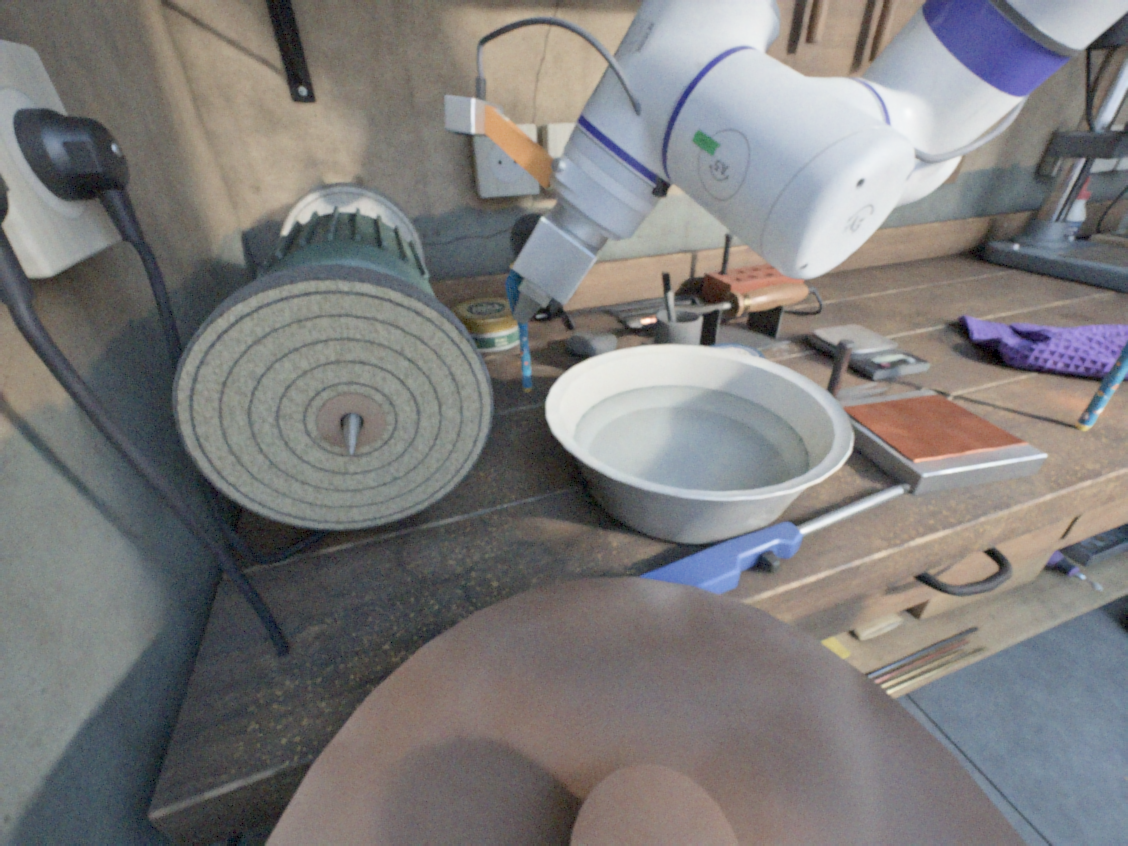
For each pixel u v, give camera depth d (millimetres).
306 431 258
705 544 364
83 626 230
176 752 253
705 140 337
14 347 224
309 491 277
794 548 345
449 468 301
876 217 333
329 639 304
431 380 269
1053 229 940
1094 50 875
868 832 117
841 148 287
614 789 106
